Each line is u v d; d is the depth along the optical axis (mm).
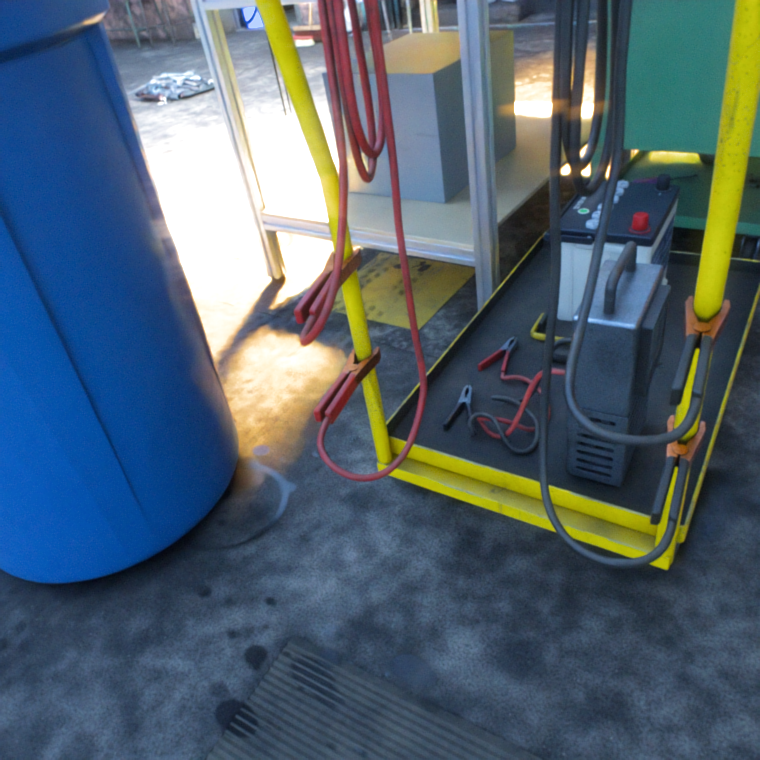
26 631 1102
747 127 517
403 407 1137
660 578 1011
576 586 1020
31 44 752
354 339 932
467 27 1207
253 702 941
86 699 988
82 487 1021
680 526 853
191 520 1192
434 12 2264
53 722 967
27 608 1140
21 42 734
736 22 469
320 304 769
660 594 989
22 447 946
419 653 970
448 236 1530
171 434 1101
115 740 932
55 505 1023
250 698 947
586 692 891
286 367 1614
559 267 586
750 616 941
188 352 1126
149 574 1161
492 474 989
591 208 1247
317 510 1225
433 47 1718
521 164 1823
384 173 1736
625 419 869
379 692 926
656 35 1419
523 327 1319
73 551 1090
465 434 1094
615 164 544
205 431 1184
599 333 811
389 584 1072
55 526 1052
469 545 1112
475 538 1122
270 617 1056
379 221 1654
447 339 1613
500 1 4735
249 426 1451
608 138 569
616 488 957
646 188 1282
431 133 1585
